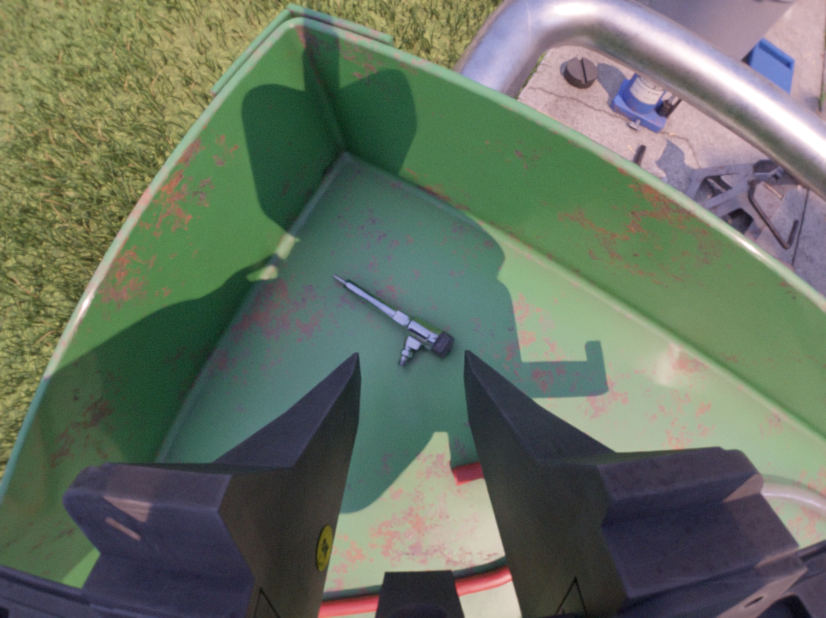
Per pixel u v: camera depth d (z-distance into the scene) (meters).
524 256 0.151
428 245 0.153
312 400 0.094
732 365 0.132
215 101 0.088
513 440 0.082
